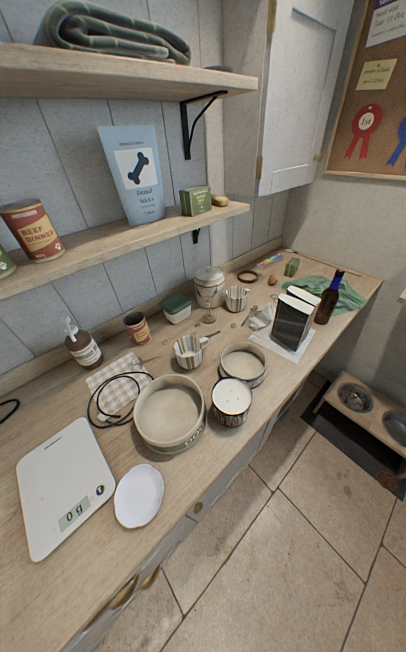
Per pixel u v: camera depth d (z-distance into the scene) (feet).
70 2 0.909
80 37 0.968
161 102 1.827
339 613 2.534
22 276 1.254
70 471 1.485
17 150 1.394
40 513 1.308
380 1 2.043
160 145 1.993
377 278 3.301
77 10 0.934
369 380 4.289
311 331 2.501
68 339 1.976
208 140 2.291
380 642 2.351
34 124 1.389
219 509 3.402
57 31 0.921
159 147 1.996
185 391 1.967
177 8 1.580
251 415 1.793
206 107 1.759
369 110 2.483
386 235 2.982
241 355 2.255
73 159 1.617
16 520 1.325
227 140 2.365
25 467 1.513
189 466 1.529
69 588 1.099
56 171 1.583
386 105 2.368
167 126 1.952
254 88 1.634
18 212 1.189
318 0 1.728
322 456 3.893
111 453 1.618
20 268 1.345
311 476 3.668
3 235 1.550
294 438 4.167
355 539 3.029
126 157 1.610
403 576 2.721
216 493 2.852
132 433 1.728
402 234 2.838
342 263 3.647
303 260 3.884
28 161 1.455
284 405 3.754
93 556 1.192
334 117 2.799
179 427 1.719
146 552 1.198
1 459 1.608
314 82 2.189
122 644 2.445
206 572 2.876
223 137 2.394
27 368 2.092
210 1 1.693
